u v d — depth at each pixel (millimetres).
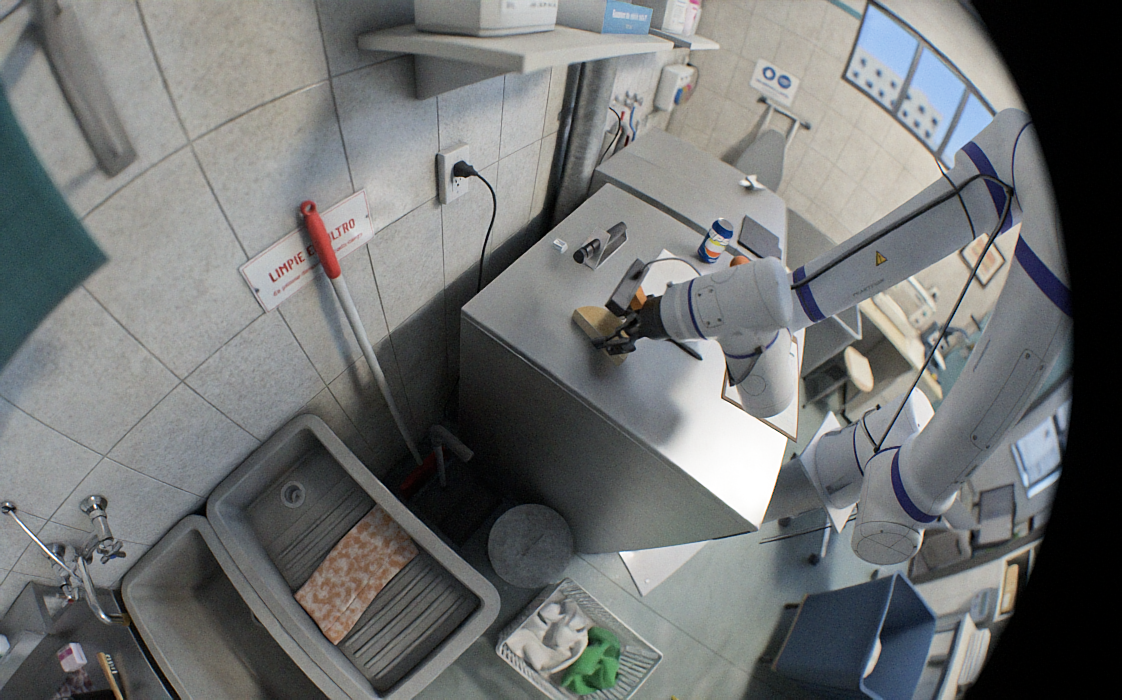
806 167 1294
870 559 268
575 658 992
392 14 366
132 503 489
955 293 662
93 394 350
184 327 437
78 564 327
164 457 515
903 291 1051
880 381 1207
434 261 846
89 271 169
